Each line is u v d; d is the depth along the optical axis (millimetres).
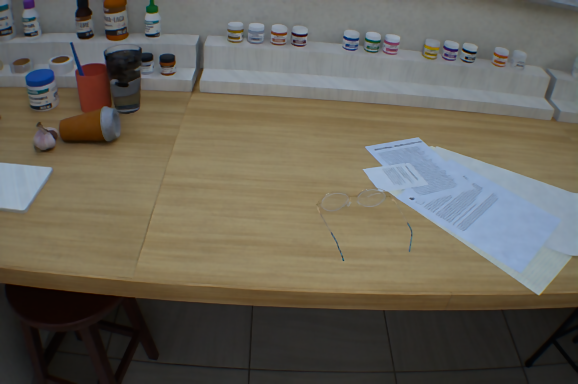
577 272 836
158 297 772
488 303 798
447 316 1704
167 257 798
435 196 985
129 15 1294
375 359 1543
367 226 900
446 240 885
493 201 988
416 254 850
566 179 1083
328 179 1006
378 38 1287
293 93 1270
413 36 1347
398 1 1287
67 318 1011
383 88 1288
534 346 1605
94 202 889
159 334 1550
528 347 1601
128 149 1034
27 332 1111
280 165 1031
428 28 1332
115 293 767
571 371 1517
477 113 1304
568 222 951
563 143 1221
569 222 951
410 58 1305
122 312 1603
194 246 824
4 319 1189
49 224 830
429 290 785
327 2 1289
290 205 930
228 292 765
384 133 1171
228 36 1283
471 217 941
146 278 757
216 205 913
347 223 902
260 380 1452
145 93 1240
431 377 1496
